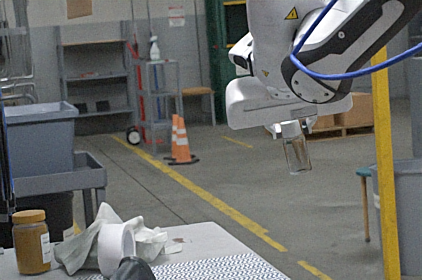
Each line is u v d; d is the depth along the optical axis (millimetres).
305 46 1329
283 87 1486
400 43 14490
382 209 4895
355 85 14392
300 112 1564
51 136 3906
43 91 13346
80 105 13121
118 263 1929
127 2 13492
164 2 13611
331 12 1369
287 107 1555
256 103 1546
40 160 3913
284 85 1483
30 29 13226
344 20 1277
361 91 14423
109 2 13435
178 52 13727
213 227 2385
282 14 1386
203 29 13778
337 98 1353
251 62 1494
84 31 13394
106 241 1936
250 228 6612
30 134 3884
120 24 13499
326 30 1346
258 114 1561
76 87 13444
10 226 4742
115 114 13606
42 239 2064
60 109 4395
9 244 4761
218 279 1902
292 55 1319
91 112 13210
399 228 5135
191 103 13843
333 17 1362
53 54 13328
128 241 2013
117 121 13622
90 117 13529
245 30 13140
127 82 13542
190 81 13808
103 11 13428
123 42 13033
